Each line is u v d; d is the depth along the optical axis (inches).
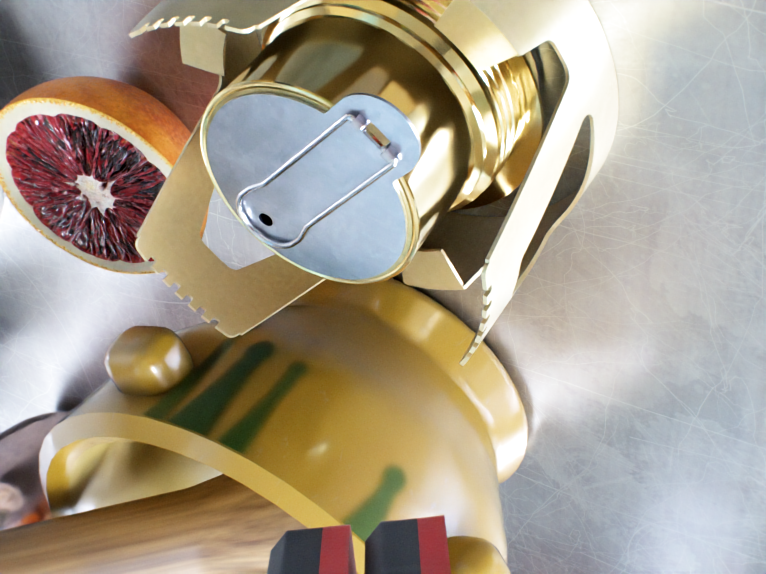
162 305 21.13
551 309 16.89
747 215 14.50
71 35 18.11
